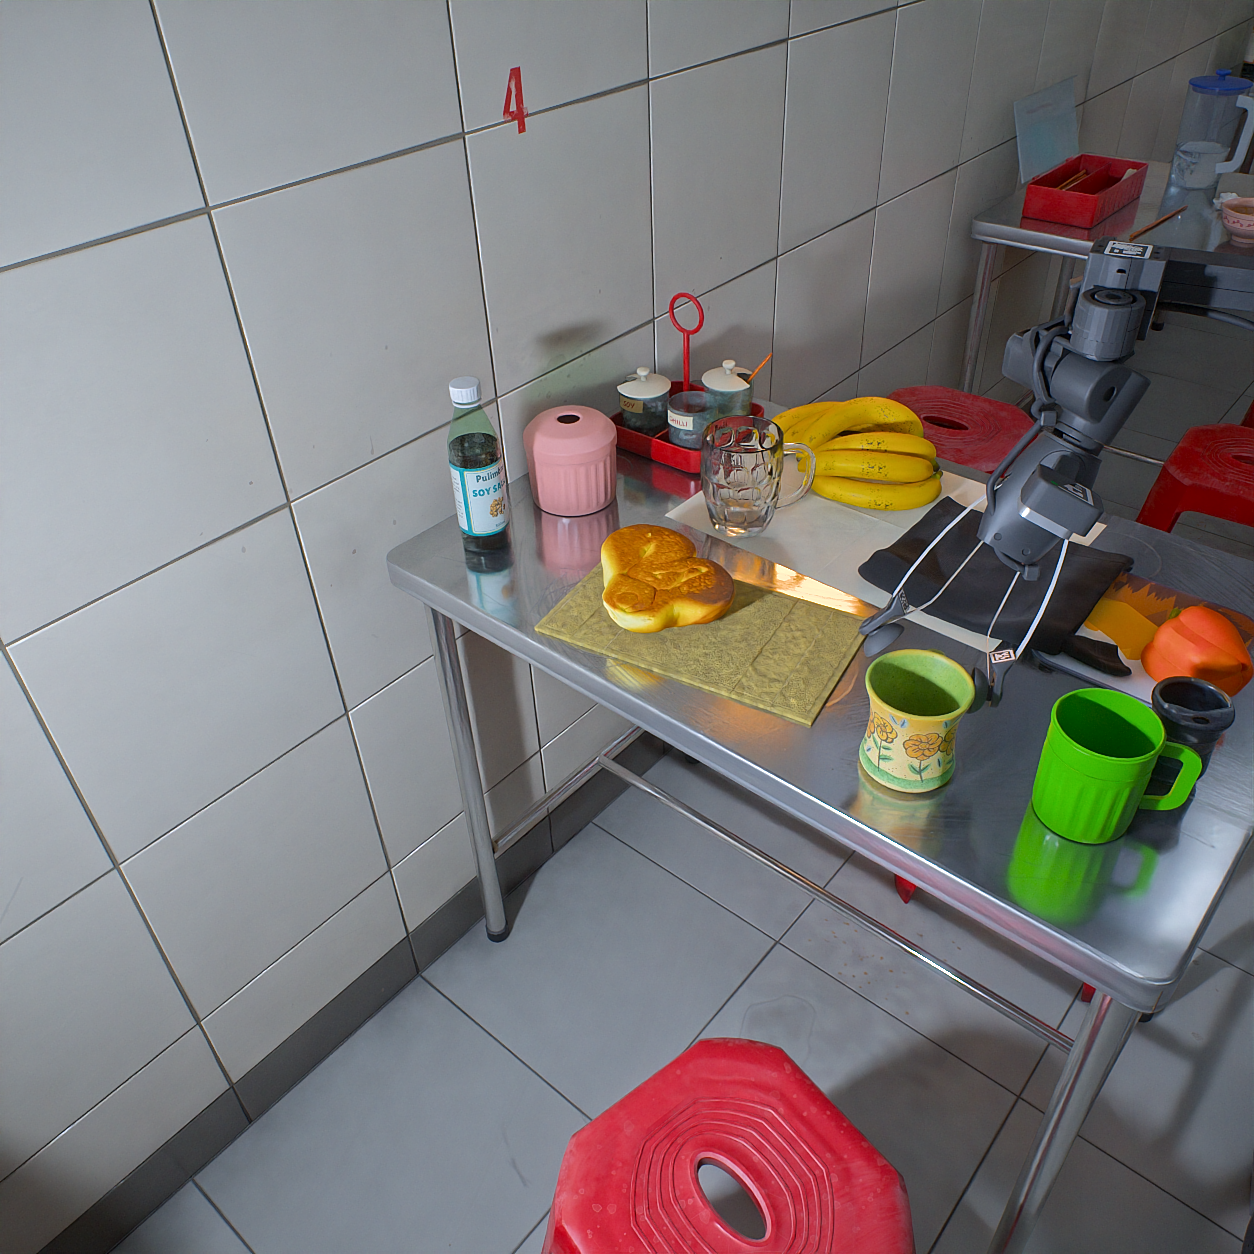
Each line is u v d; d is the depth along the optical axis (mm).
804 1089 1013
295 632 1188
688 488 1321
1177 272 787
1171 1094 1452
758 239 1592
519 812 1689
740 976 1621
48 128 808
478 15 1064
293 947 1394
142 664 1052
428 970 1650
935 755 882
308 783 1297
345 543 1195
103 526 965
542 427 1243
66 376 889
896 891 1736
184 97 876
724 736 971
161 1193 1376
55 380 883
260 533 1101
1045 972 1608
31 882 1050
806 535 1227
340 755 1322
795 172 1599
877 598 1127
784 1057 1041
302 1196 1387
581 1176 956
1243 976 1590
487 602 1147
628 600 1054
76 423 910
